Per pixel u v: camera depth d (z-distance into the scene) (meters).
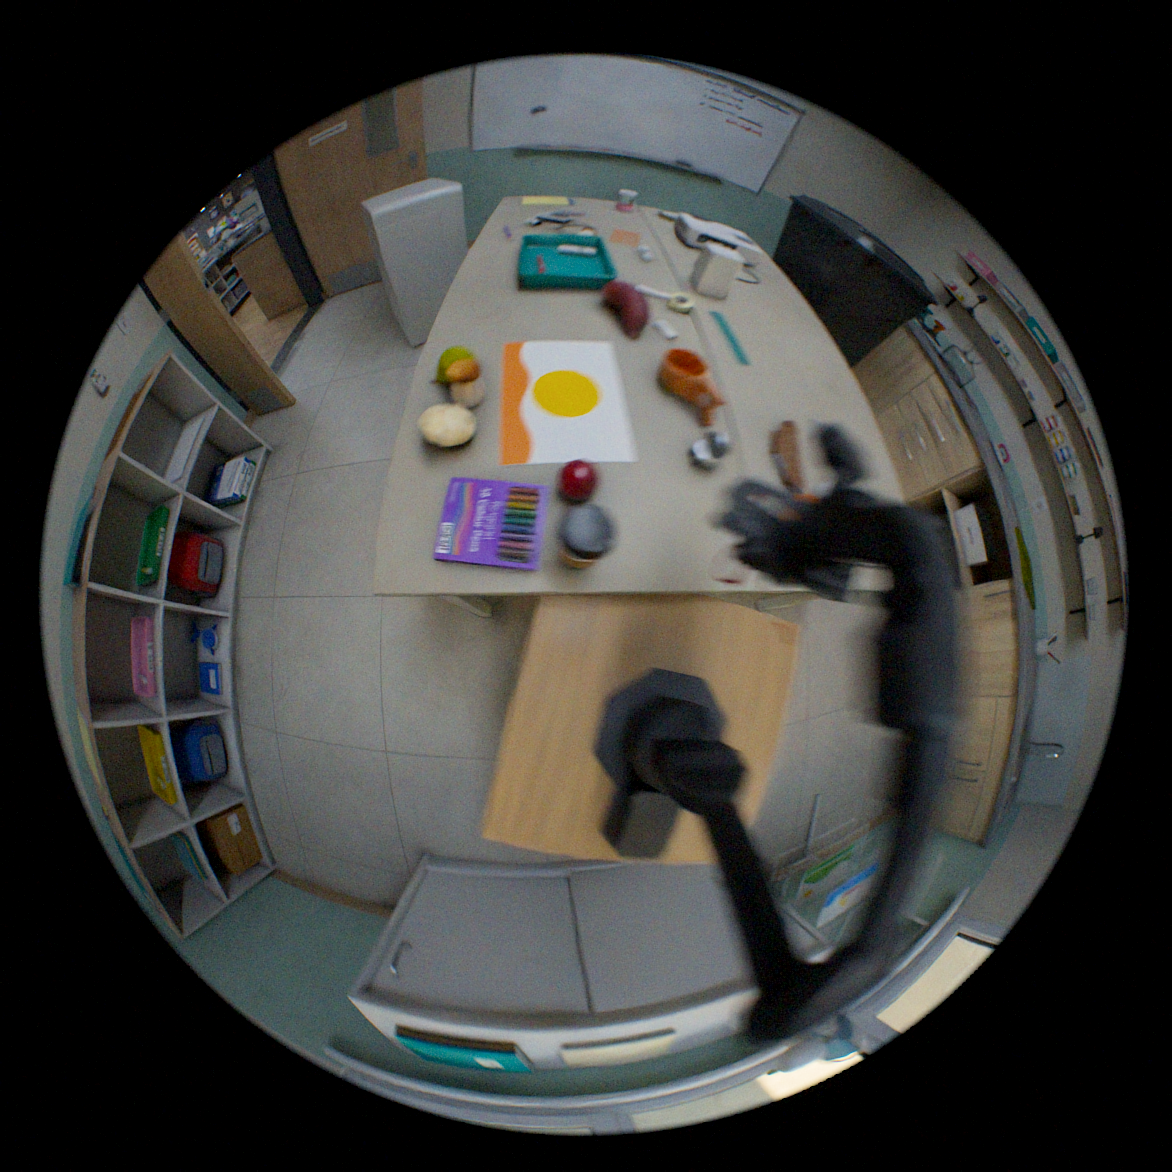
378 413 1.221
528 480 0.469
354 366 1.248
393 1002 0.229
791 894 0.808
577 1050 0.205
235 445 0.938
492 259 0.565
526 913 0.725
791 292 0.730
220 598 0.914
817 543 0.192
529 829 0.419
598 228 0.655
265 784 0.882
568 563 0.433
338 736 0.998
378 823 0.958
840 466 0.195
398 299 0.945
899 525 0.117
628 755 0.414
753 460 0.530
